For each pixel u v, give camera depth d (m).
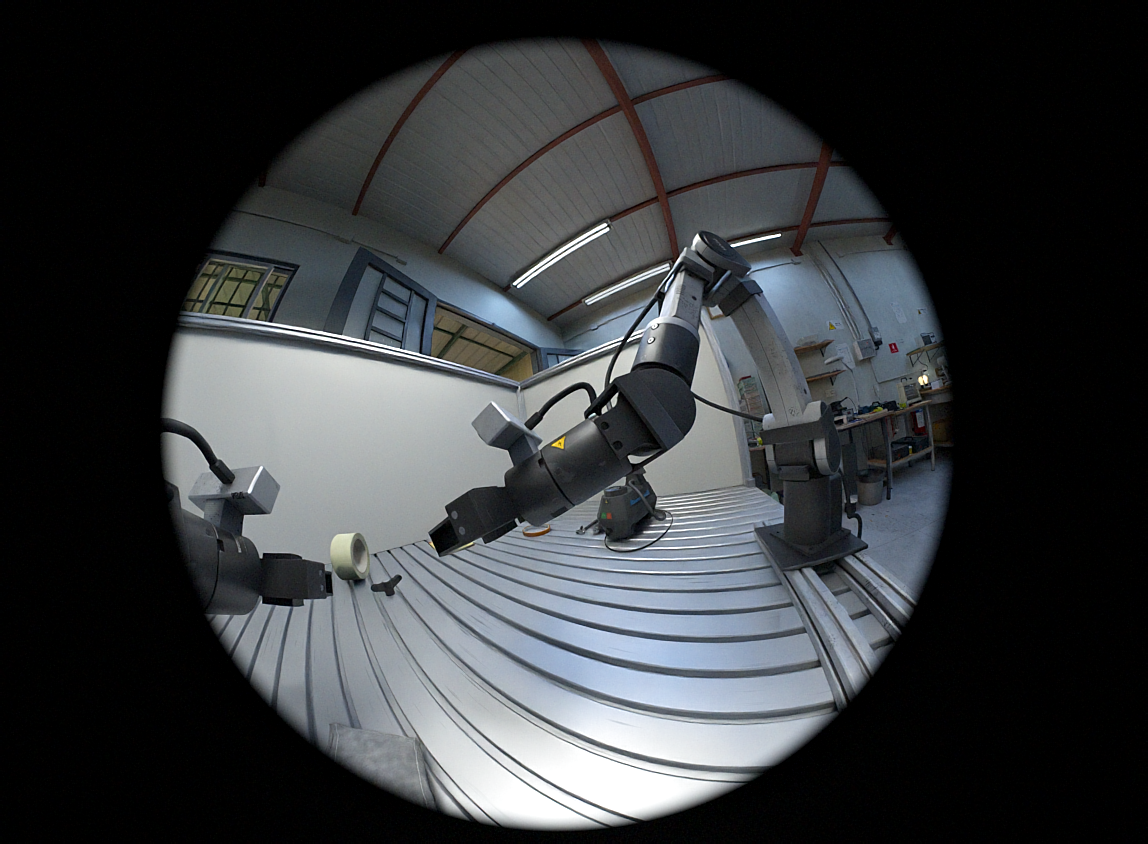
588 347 2.769
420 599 0.244
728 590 0.175
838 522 0.111
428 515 0.595
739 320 0.198
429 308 1.170
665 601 0.197
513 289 2.083
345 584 0.234
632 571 0.291
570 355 2.479
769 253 1.251
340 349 0.418
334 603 0.178
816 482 0.132
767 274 1.339
